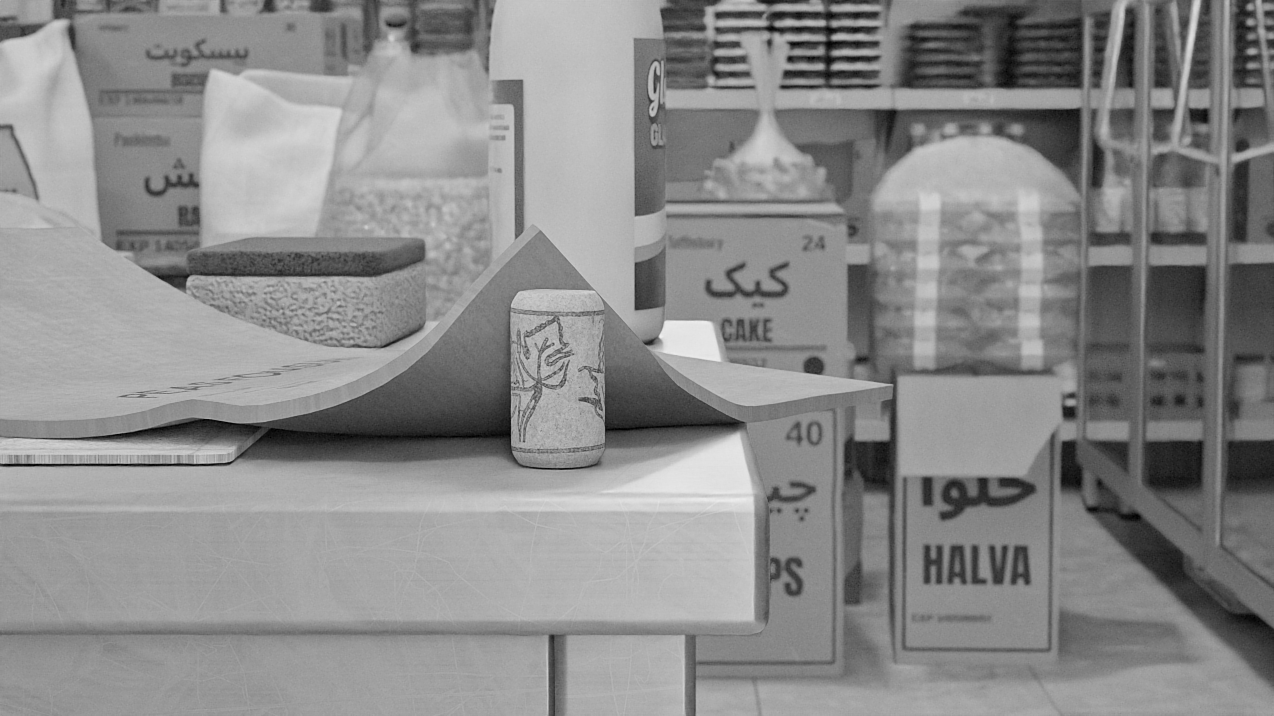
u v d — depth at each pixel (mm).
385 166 4129
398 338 930
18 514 570
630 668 587
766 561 571
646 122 894
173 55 4430
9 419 643
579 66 883
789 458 3937
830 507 3944
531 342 602
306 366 761
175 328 822
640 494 570
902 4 5961
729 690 3888
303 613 571
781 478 3940
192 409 625
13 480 590
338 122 4220
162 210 4440
